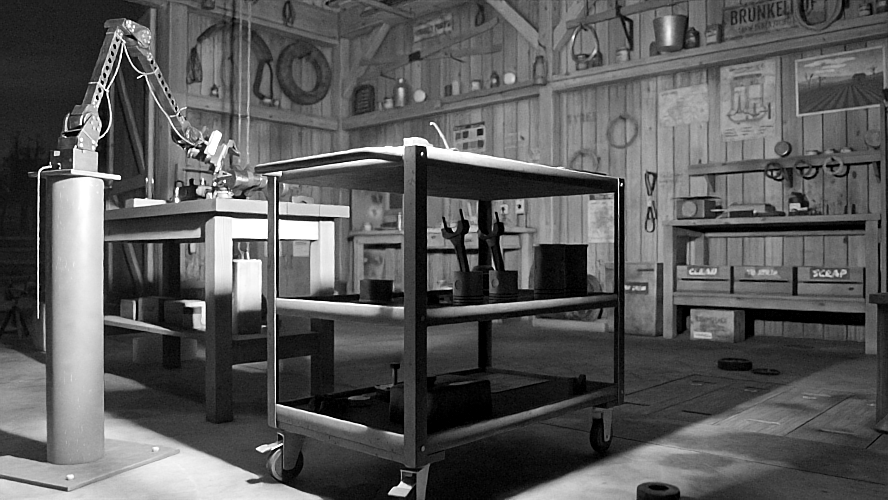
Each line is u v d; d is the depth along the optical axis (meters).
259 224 2.696
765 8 5.352
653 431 2.438
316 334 2.860
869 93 4.875
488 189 2.119
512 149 6.992
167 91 2.445
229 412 2.583
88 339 2.002
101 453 2.043
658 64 5.810
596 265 6.365
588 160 6.414
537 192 2.216
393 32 8.138
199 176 7.395
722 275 4.960
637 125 6.052
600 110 6.331
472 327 6.044
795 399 2.962
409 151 1.545
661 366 3.884
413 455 1.535
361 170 1.658
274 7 7.819
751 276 4.823
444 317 1.604
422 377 1.547
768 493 1.780
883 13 4.694
